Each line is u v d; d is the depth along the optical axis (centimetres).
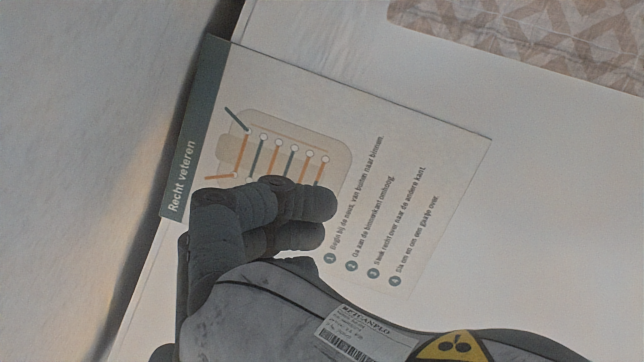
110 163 20.5
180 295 16.2
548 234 28.5
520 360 10.5
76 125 15.4
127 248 32.1
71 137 15.4
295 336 11.8
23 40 10.7
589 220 28.0
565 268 29.2
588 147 26.4
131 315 33.0
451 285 30.2
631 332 30.6
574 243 28.6
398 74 25.6
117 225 26.6
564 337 31.1
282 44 25.5
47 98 12.8
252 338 12.0
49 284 19.8
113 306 36.7
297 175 28.0
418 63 25.3
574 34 24.2
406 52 25.2
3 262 14.7
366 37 25.0
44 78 12.2
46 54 11.8
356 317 12.1
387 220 28.6
